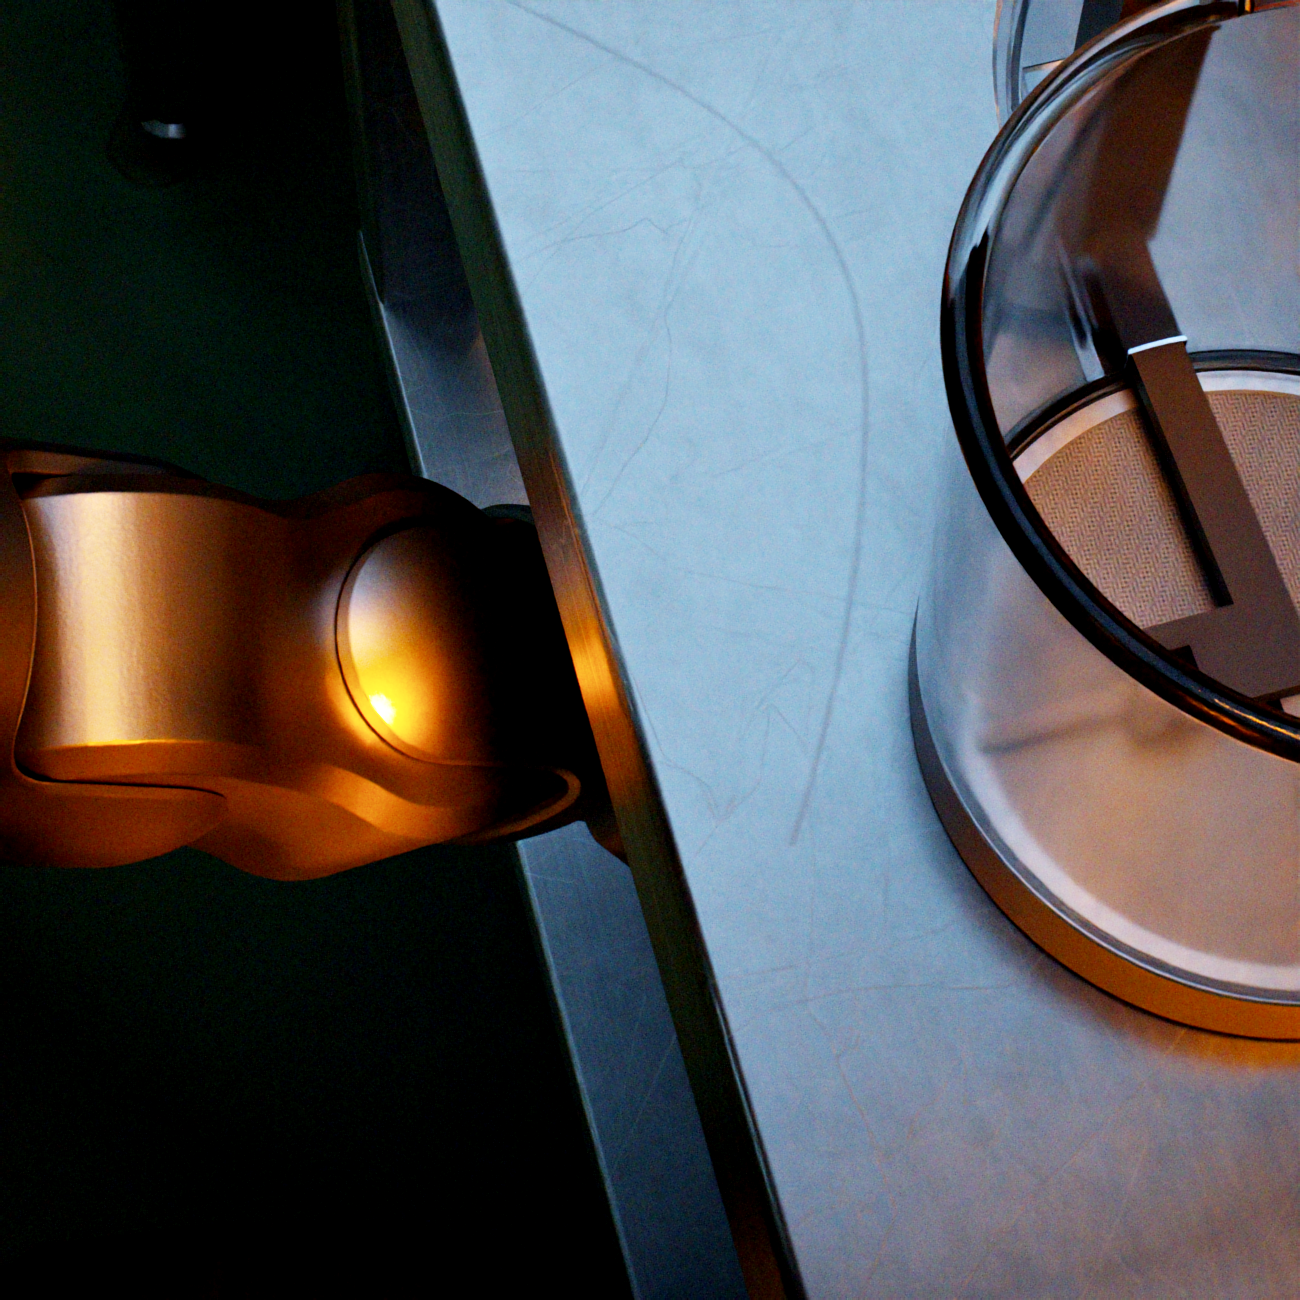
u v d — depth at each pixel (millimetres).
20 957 1287
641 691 394
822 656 398
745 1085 369
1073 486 402
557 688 492
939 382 420
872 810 387
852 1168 364
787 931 379
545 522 440
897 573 405
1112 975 372
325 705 471
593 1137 1051
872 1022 374
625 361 419
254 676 456
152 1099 1259
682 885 382
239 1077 1266
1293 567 397
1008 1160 366
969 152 439
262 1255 552
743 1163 375
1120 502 401
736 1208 392
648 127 438
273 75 1520
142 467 465
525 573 497
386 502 492
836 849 385
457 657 480
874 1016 374
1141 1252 361
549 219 430
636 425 414
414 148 1130
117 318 1445
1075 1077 371
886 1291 357
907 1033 373
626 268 426
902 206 434
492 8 448
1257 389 410
